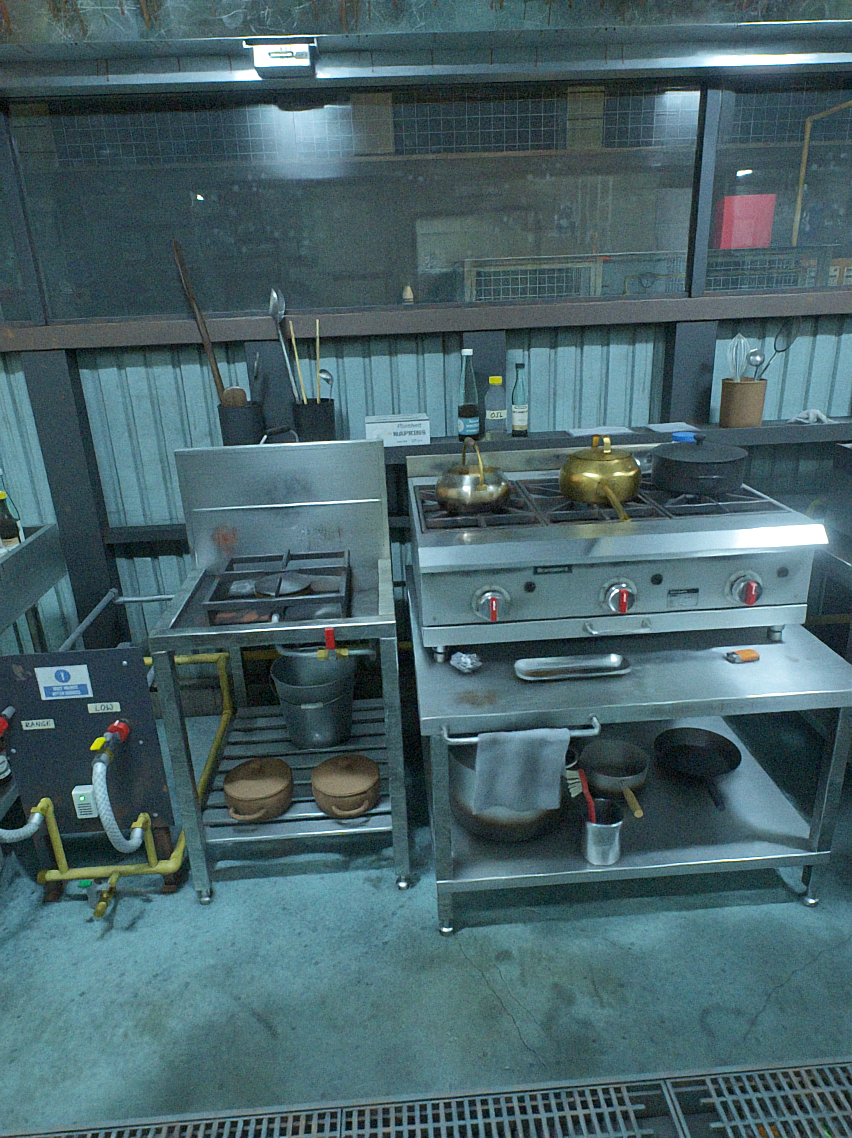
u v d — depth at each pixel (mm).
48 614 2748
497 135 8628
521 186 4483
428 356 2510
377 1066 1530
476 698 1642
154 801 1919
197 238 4476
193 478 1993
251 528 2052
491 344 2421
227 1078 1519
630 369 2577
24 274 2286
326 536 2069
